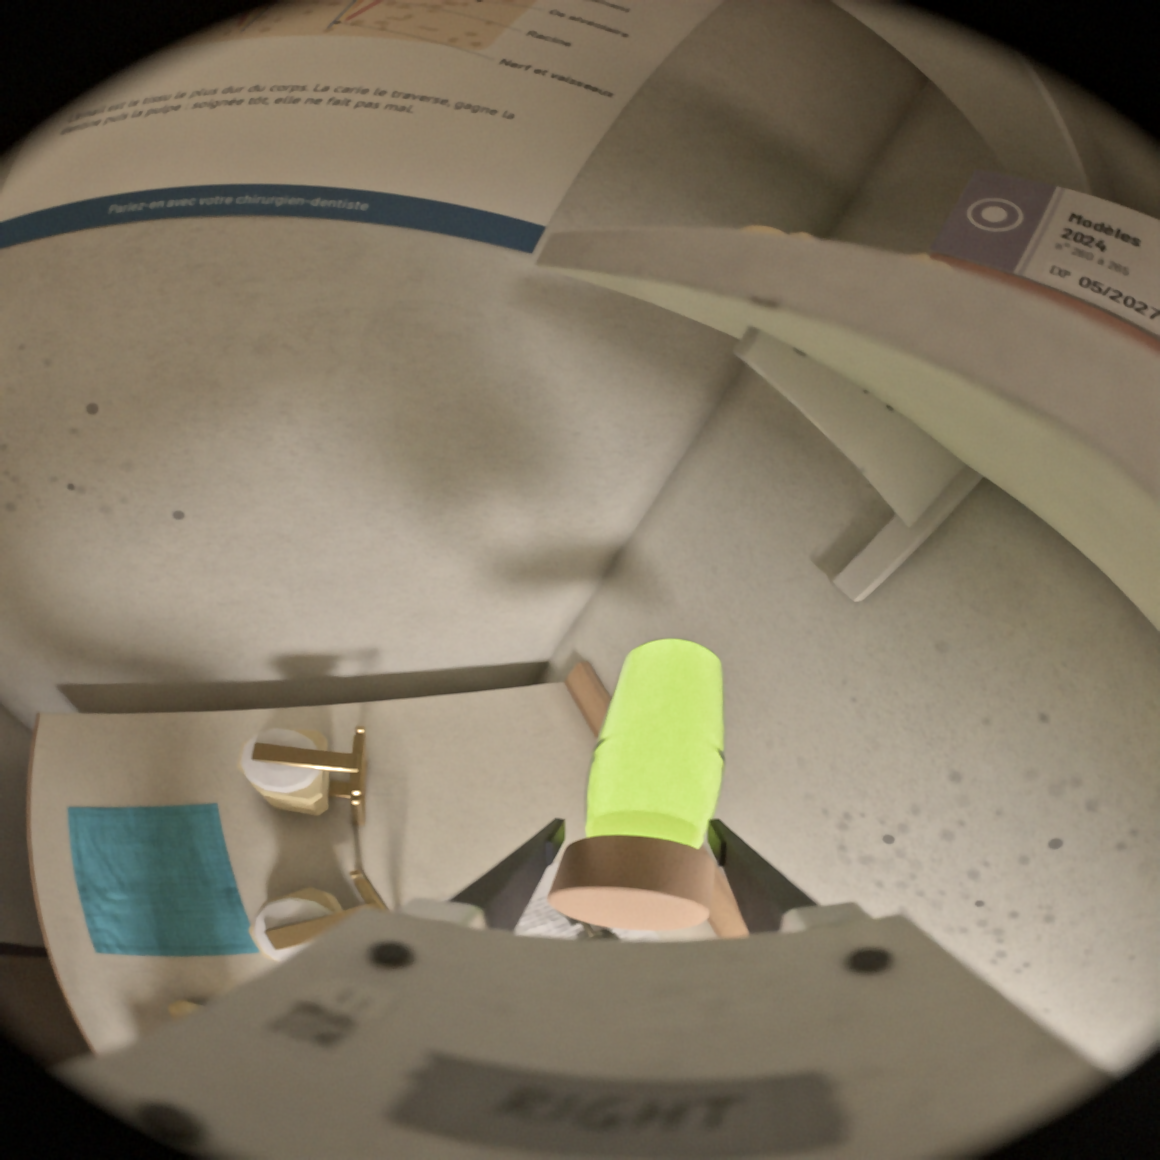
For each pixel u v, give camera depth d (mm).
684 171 172
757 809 339
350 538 345
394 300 207
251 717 376
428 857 337
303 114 71
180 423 207
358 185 131
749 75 89
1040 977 98
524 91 97
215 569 308
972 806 196
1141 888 78
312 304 188
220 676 408
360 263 178
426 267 196
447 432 303
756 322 85
